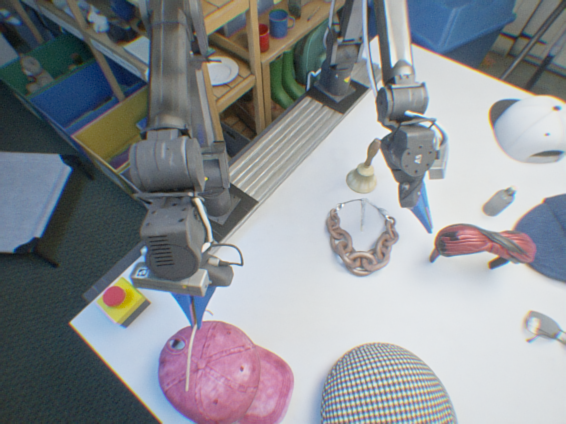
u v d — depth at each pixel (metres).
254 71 1.384
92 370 1.474
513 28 2.379
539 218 0.784
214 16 1.064
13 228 1.605
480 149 0.927
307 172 0.887
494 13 1.511
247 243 0.784
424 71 1.092
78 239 1.793
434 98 1.028
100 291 0.730
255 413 0.590
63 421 1.379
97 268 1.711
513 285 0.733
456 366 0.652
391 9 0.559
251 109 1.886
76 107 2.175
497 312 0.704
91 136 1.877
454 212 0.826
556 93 2.355
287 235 0.795
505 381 0.639
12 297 1.637
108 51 1.539
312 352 0.665
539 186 0.864
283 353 0.664
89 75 2.124
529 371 0.648
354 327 0.689
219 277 0.463
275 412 0.589
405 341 0.675
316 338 0.678
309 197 0.848
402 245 0.781
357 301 0.716
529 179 0.875
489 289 0.729
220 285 0.469
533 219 0.786
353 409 0.527
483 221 0.813
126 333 0.684
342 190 0.859
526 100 0.890
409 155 0.534
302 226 0.807
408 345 0.672
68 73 2.047
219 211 0.744
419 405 0.527
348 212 0.826
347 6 0.729
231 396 0.544
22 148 2.111
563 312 0.704
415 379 0.545
